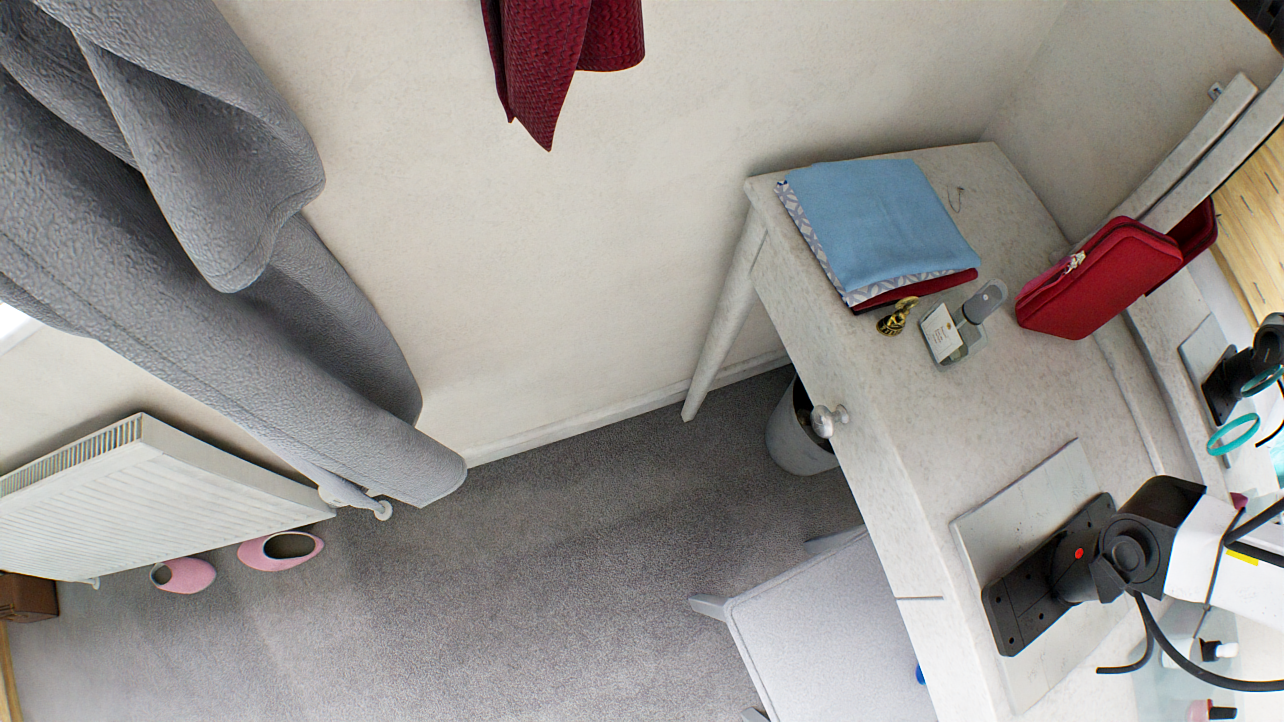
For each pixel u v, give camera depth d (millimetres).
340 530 1047
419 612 989
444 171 406
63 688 712
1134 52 328
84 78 124
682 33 358
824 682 584
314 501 852
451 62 315
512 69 290
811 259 469
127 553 717
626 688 948
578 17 234
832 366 484
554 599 1021
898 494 423
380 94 314
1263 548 137
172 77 147
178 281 227
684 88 413
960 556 357
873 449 449
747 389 1232
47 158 123
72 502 458
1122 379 422
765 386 1237
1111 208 445
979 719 335
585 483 1127
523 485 1119
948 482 385
